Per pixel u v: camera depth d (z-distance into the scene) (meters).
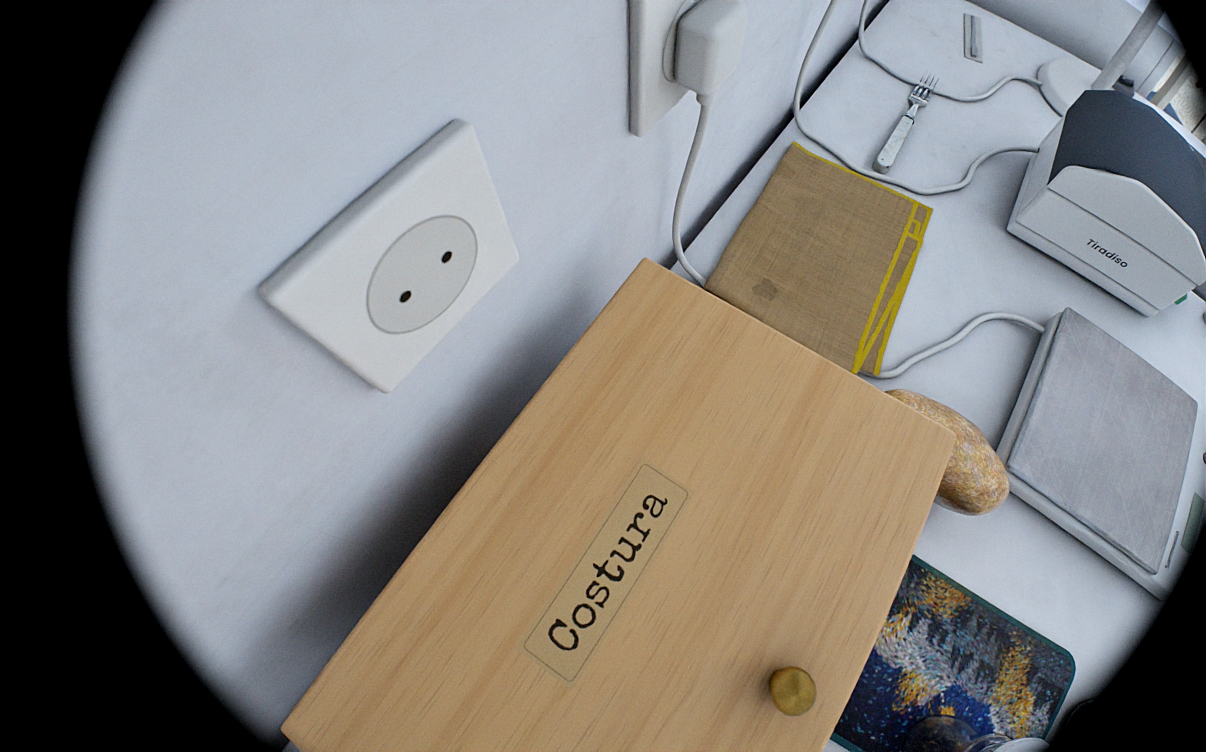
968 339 0.428
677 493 0.241
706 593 0.221
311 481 0.202
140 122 0.088
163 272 0.109
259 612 0.211
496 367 0.298
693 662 0.208
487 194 0.191
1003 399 0.404
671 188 0.387
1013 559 0.345
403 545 0.317
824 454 0.252
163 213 0.103
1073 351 0.394
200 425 0.140
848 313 0.431
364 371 0.184
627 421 0.256
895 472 0.249
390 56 0.134
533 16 0.172
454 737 0.190
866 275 0.449
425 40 0.141
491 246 0.212
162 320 0.114
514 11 0.164
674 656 0.209
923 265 0.462
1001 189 0.512
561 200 0.258
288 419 0.173
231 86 0.102
